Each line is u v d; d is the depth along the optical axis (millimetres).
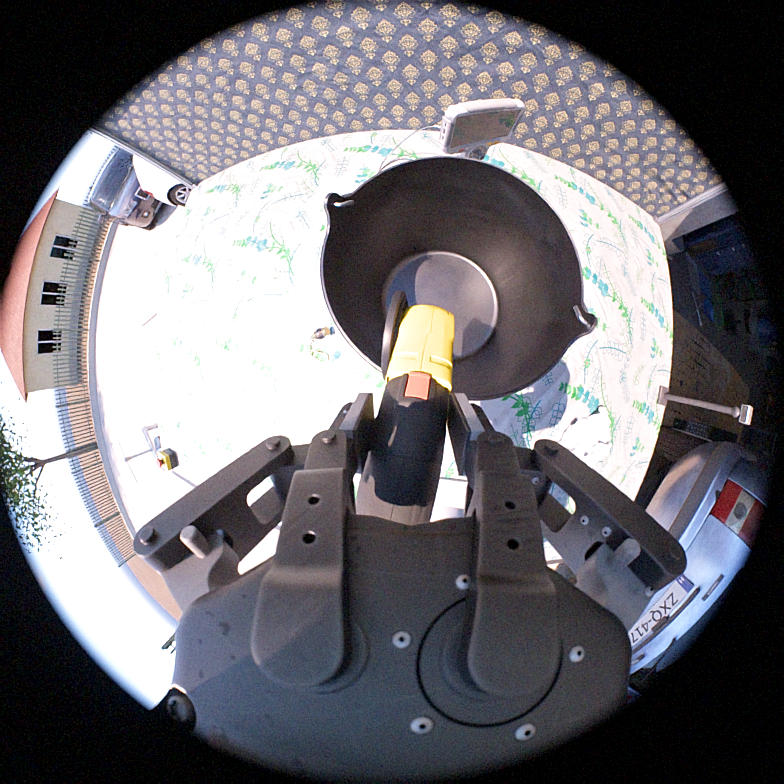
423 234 348
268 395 505
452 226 320
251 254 461
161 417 603
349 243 264
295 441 511
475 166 183
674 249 435
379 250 336
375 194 228
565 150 246
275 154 403
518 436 437
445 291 414
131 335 1925
